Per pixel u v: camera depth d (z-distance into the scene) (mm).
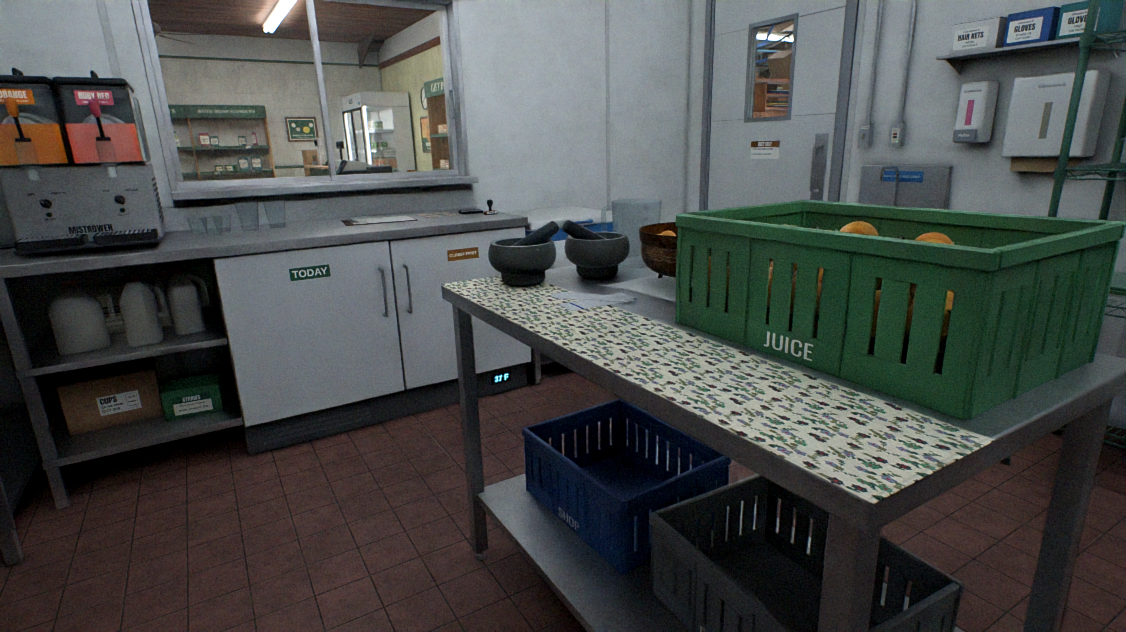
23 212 2090
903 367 835
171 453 2552
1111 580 1689
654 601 1339
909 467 671
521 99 3412
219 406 2479
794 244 954
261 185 2922
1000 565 1756
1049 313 843
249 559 1873
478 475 1759
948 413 793
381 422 2779
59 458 2140
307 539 1959
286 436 2573
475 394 1694
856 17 2964
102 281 2604
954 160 2702
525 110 3439
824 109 3197
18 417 2489
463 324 1628
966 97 2536
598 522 1471
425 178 3212
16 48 2313
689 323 1195
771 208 1291
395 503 2142
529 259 1511
